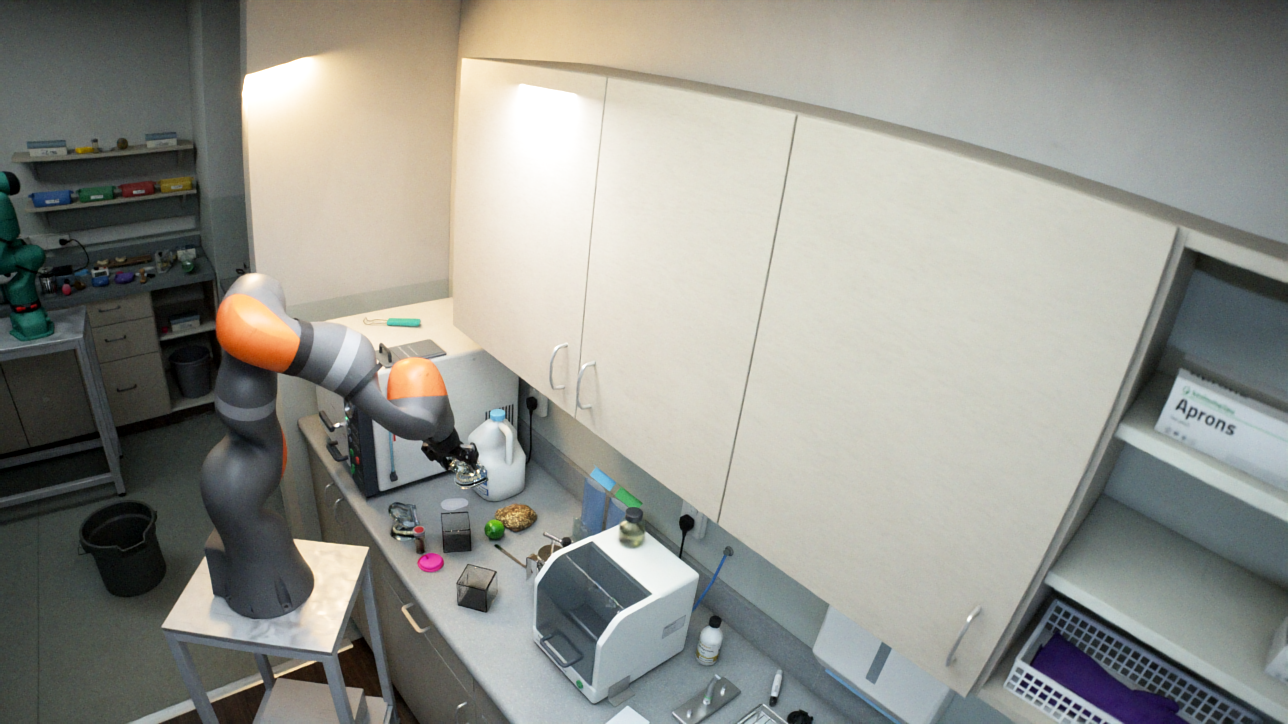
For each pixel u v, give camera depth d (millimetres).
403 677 2098
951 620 872
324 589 1627
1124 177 867
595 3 1606
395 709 2099
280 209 1957
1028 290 714
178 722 1997
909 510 893
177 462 3274
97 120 3066
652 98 1077
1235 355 793
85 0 2818
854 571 983
